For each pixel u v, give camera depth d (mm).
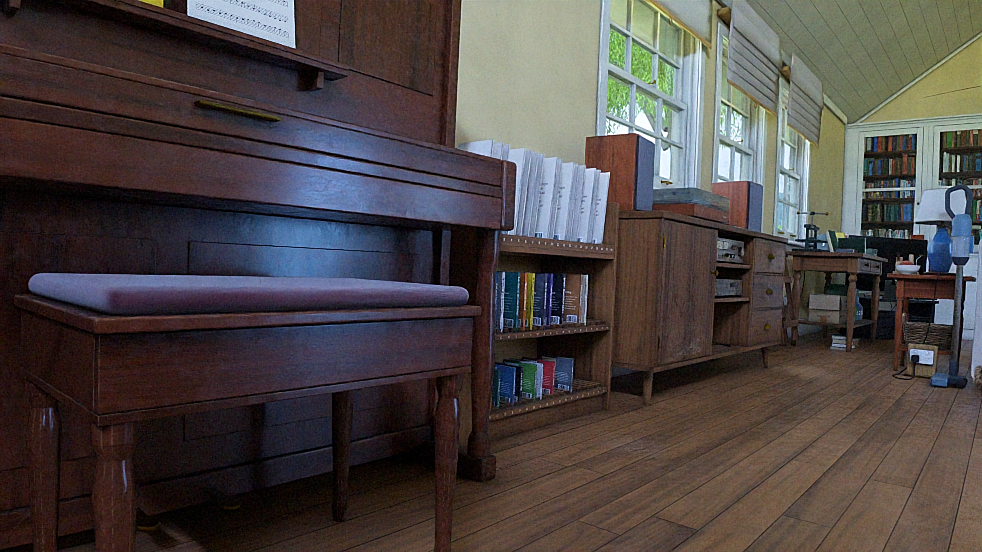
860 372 3596
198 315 689
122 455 647
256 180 1015
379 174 1207
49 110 785
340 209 1143
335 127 1130
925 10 5361
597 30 2897
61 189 902
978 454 1897
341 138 1141
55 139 792
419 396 1648
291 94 1321
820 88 5655
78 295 677
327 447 1422
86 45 1018
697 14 3616
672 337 2509
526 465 1671
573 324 2237
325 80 1383
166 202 1078
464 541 1189
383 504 1353
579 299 2247
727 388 2933
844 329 6009
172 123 911
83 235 1030
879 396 2852
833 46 5268
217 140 961
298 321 787
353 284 946
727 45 4184
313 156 1094
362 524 1243
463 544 1176
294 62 1266
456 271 1842
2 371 948
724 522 1326
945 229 3598
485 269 1526
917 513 1394
